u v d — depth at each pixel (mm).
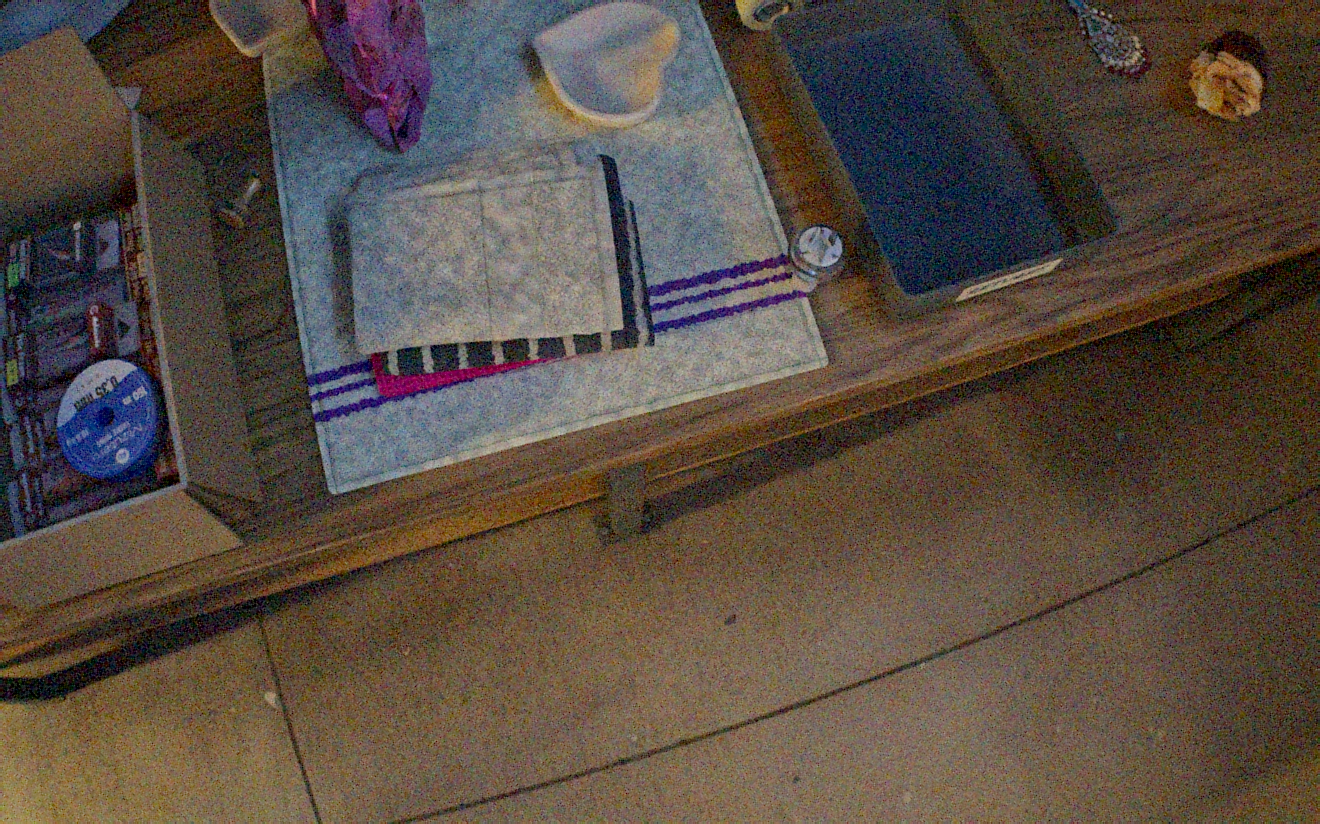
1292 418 1631
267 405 739
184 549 673
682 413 741
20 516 688
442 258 720
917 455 1607
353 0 613
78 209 752
